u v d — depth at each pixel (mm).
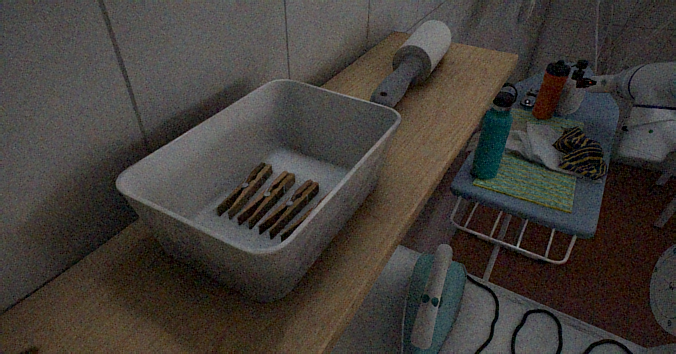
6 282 303
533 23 2306
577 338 888
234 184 404
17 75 268
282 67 492
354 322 904
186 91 381
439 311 839
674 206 2345
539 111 1557
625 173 2822
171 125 378
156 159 331
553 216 1191
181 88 375
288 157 442
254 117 413
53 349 285
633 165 2876
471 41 1247
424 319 768
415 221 1394
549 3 2622
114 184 348
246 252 255
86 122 312
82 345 286
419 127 497
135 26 321
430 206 1532
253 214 361
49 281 329
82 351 283
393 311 925
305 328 295
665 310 795
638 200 2622
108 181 343
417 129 494
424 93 561
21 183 289
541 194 1256
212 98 411
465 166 1363
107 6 299
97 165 330
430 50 555
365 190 378
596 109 1643
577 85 1486
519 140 1430
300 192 384
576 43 2667
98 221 347
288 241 260
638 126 1208
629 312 2026
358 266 337
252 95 406
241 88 442
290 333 292
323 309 307
